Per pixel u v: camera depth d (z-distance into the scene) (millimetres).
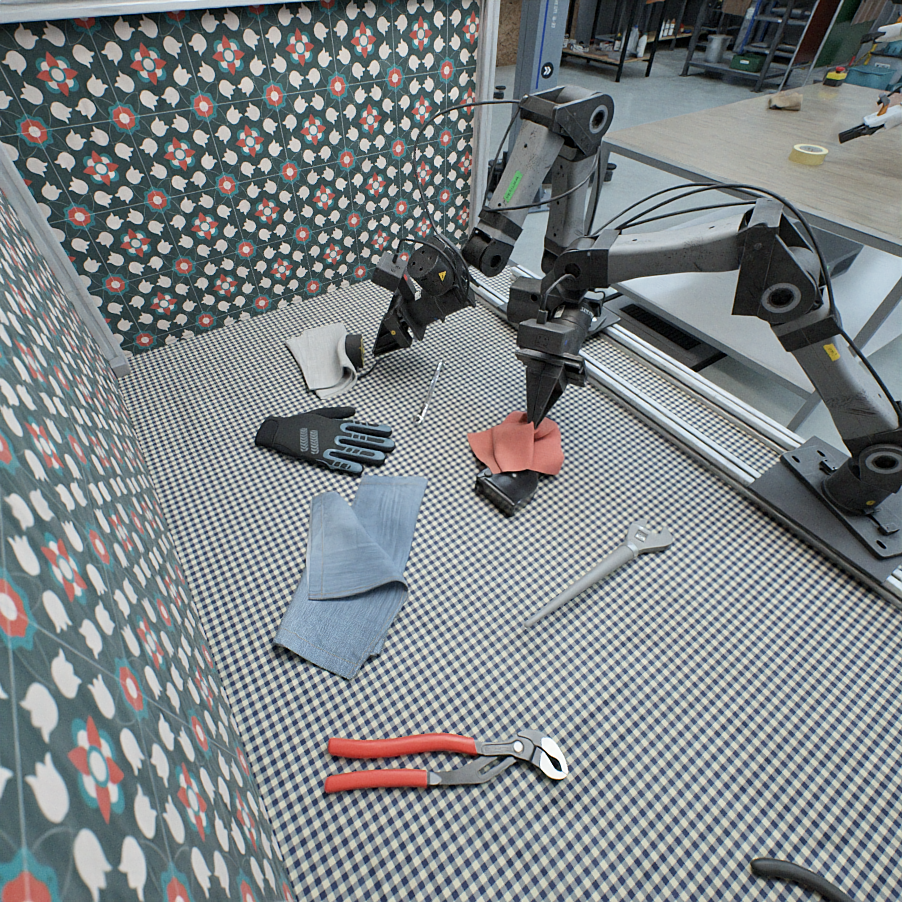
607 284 671
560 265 691
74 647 269
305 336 1046
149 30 732
